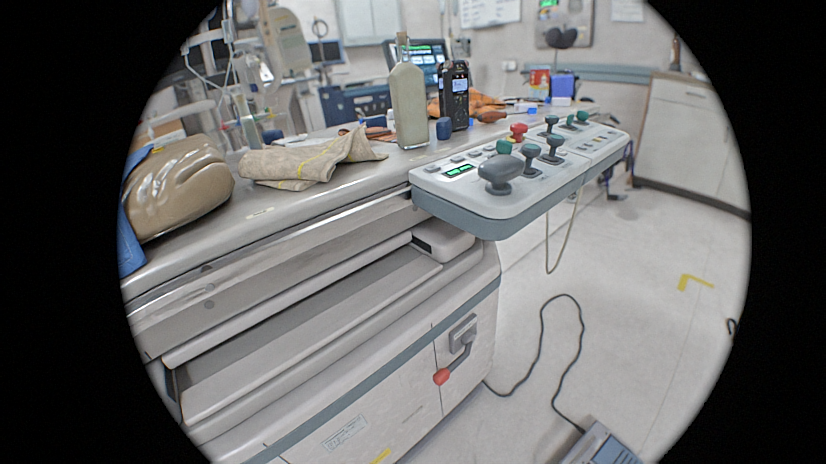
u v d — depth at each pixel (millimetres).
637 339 987
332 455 456
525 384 898
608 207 1874
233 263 267
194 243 269
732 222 1585
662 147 1857
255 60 611
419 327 492
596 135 506
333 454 457
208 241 274
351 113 2085
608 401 810
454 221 346
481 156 404
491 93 3419
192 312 352
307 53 1333
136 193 238
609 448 657
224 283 266
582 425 762
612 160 505
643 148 1964
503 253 1525
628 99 2335
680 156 1785
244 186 407
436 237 569
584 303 1172
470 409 845
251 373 366
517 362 971
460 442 763
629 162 1772
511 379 919
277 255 296
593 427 709
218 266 263
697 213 1718
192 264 268
